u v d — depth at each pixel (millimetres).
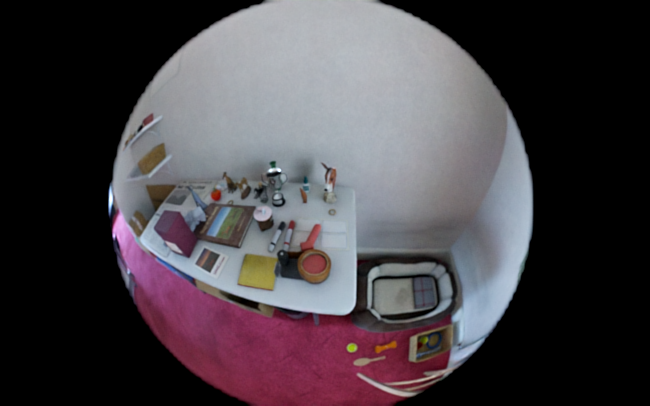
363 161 792
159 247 510
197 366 433
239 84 564
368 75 512
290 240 614
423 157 719
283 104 639
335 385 579
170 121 658
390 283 1089
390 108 595
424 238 1128
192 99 584
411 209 954
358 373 635
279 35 397
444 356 556
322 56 476
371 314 839
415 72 450
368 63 474
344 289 476
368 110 620
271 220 640
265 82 565
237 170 905
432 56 357
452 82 413
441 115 551
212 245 574
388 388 251
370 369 664
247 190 818
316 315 660
